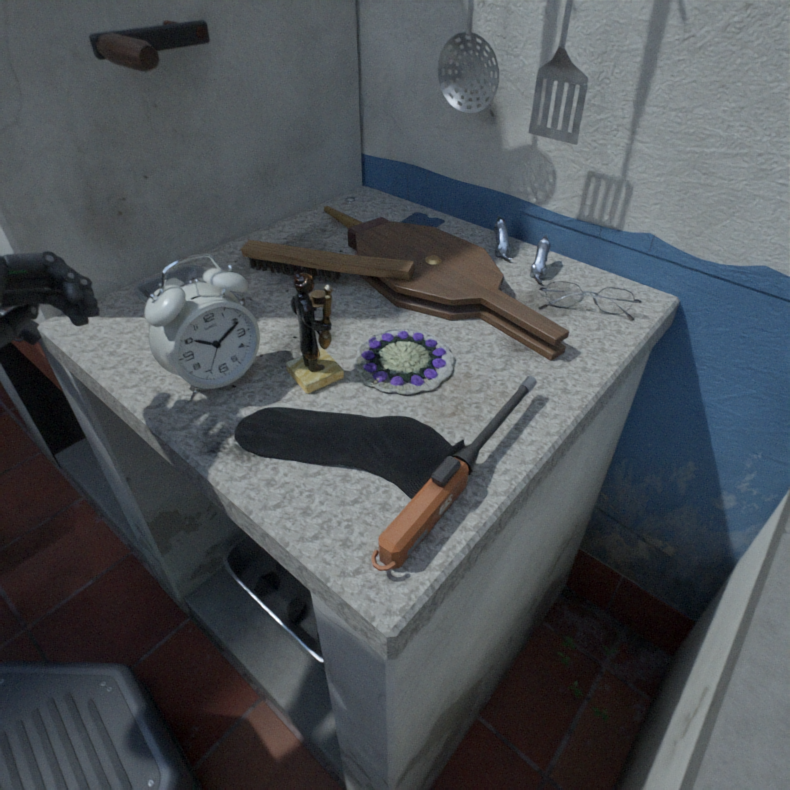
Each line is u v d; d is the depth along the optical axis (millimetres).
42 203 682
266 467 549
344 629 536
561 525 898
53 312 746
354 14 922
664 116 706
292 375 647
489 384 648
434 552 478
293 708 1046
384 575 461
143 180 767
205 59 763
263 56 828
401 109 969
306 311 580
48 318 747
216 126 817
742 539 930
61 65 638
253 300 780
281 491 526
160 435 585
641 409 940
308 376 633
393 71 941
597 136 773
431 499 480
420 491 490
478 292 738
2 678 907
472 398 629
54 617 1237
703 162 702
